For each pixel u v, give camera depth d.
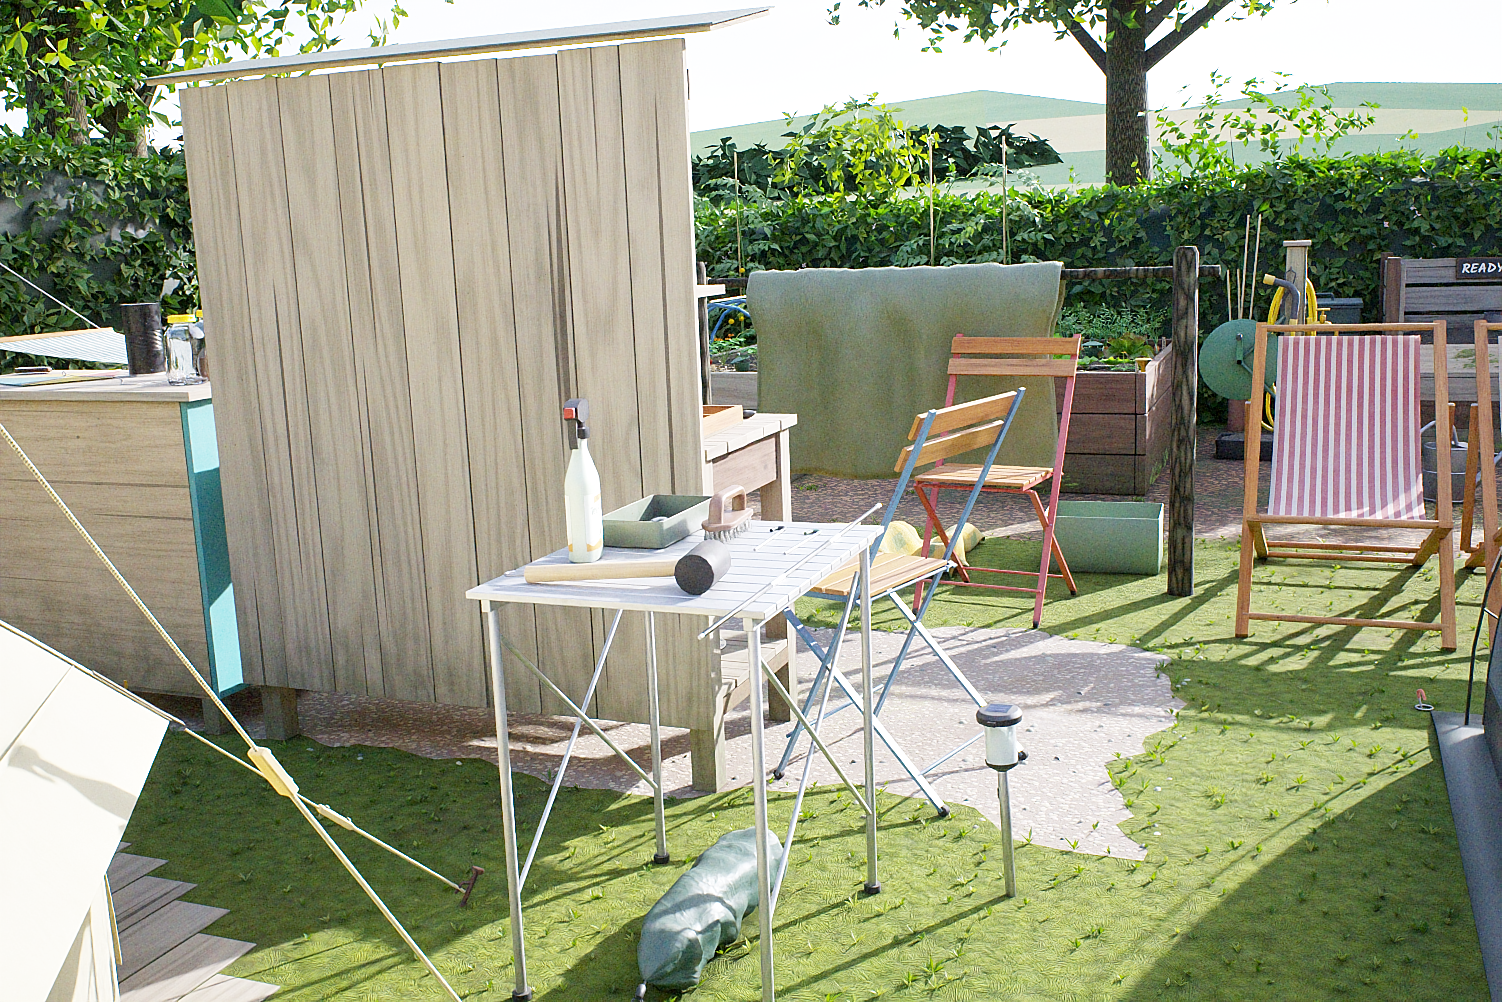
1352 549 4.787
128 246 7.836
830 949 2.452
